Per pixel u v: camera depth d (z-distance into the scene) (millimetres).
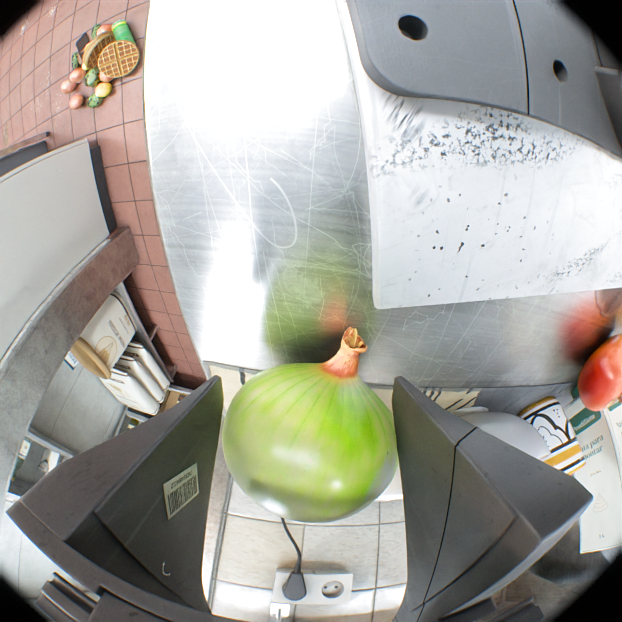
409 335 104
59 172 554
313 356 121
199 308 105
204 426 71
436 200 54
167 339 1726
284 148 57
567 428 113
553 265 57
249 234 78
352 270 84
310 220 72
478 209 53
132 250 1120
